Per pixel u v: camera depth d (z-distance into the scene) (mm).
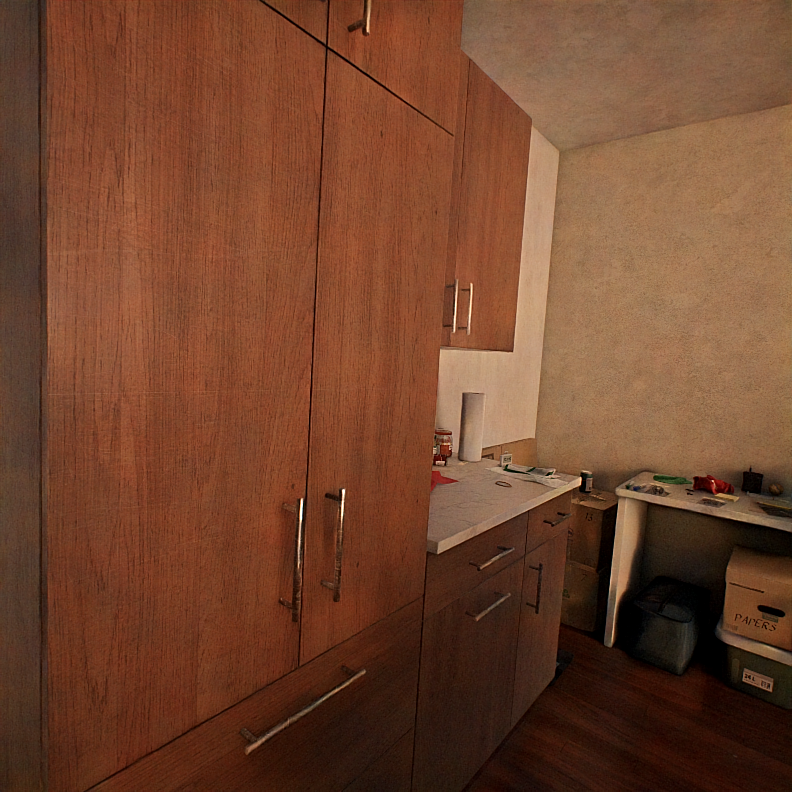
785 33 1857
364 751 1055
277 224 749
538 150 2787
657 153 2681
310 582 880
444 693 1300
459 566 1293
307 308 811
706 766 1718
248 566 772
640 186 2738
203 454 693
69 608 580
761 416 2438
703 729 1896
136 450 621
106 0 546
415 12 941
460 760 1413
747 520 2031
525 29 1923
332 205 830
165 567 666
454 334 1694
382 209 926
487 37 1984
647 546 2774
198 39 629
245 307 721
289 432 808
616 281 2830
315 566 885
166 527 662
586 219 2921
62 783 593
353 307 893
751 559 2251
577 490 2814
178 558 680
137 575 638
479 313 1810
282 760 871
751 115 2424
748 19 1796
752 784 1654
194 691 720
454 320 1607
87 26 535
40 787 595
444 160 1061
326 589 913
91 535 590
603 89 2305
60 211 533
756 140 2416
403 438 1049
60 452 556
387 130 914
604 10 1795
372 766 1083
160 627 670
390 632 1084
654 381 2726
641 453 2778
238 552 755
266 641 815
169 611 677
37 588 577
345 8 808
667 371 2685
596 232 2889
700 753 1775
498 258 1877
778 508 2143
